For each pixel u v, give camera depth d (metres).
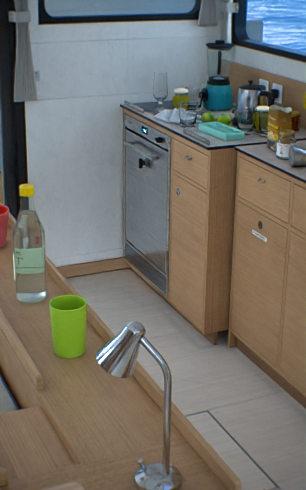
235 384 3.296
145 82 4.107
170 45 4.094
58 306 1.605
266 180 3.110
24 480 1.227
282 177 3.012
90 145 4.101
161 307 3.971
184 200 3.563
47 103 3.936
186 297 3.682
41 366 1.555
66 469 1.255
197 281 3.553
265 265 3.205
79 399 1.447
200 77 4.223
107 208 4.259
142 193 3.985
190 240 3.562
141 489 1.200
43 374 1.527
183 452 1.301
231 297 3.507
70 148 4.063
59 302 1.604
